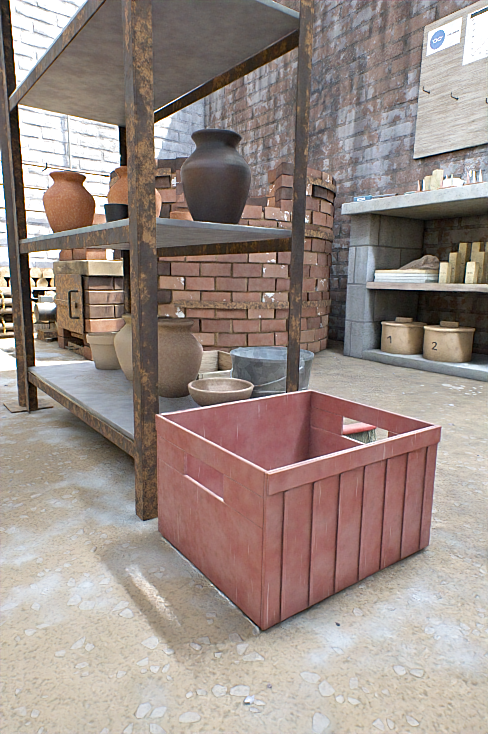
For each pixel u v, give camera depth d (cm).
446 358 244.7
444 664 59.5
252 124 418.2
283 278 273.5
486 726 51.7
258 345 273.3
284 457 101.6
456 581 75.6
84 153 416.1
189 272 263.1
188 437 74.4
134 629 64.1
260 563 62.1
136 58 78.0
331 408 98.8
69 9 394.1
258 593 63.0
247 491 63.0
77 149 412.4
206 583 73.7
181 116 461.9
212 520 70.8
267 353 152.1
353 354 284.8
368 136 323.8
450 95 274.8
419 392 200.4
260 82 405.2
